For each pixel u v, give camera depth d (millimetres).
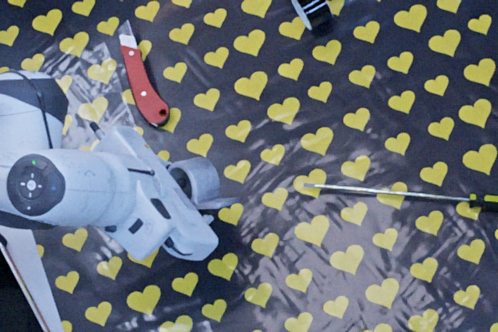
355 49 1634
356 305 1513
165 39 1705
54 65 1732
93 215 1291
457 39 1605
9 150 1312
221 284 1563
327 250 1546
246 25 1684
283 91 1637
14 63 1749
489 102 1564
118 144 1438
